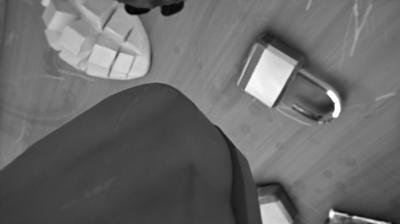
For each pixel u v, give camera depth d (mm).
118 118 105
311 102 332
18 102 576
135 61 392
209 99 388
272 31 319
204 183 75
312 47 309
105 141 103
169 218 66
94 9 369
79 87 487
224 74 364
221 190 79
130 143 91
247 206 78
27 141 619
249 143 388
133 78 420
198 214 65
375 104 305
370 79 298
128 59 388
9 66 543
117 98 114
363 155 331
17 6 472
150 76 415
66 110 525
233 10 328
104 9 371
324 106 327
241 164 88
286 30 313
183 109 88
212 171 79
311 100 331
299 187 382
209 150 82
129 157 87
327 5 288
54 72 498
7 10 485
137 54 389
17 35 500
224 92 374
